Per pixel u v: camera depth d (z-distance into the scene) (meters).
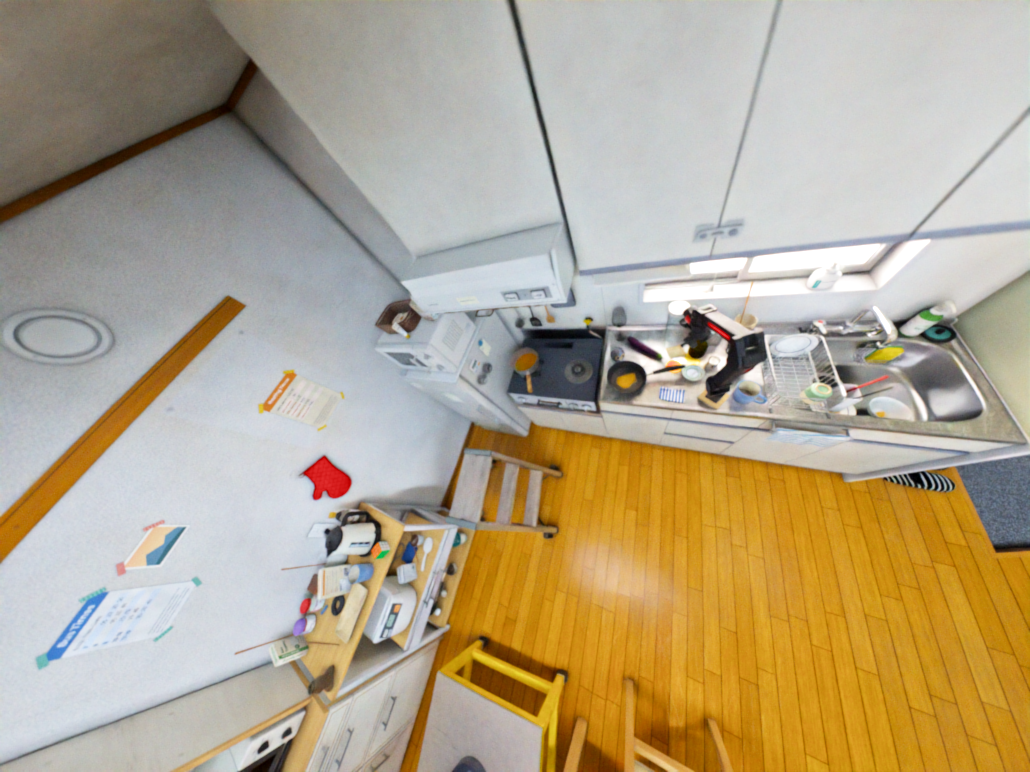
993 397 0.715
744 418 1.004
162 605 0.796
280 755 0.875
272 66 0.484
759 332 0.706
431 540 1.570
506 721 0.980
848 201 0.434
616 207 0.570
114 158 0.676
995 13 0.246
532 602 1.554
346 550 1.135
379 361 1.544
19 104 0.383
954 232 0.420
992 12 0.246
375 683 1.144
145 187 0.735
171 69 0.554
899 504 1.166
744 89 0.358
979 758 0.765
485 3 0.351
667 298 1.176
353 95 0.500
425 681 1.454
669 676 1.172
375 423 1.538
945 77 0.292
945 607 0.960
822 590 1.127
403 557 1.579
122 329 0.717
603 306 1.335
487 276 0.711
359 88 0.487
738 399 0.990
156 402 0.784
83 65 0.405
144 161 0.728
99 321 0.676
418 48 0.413
